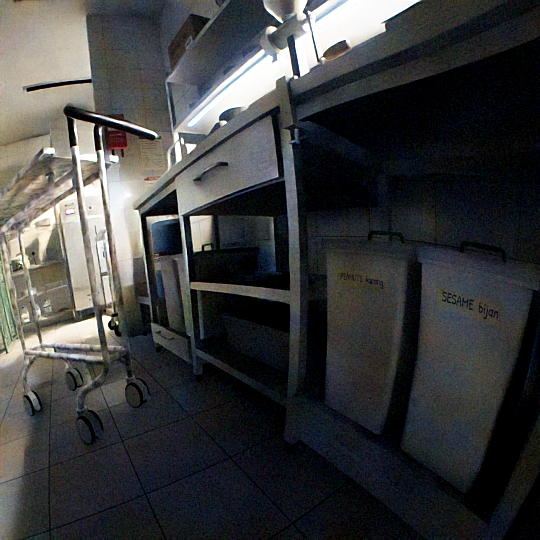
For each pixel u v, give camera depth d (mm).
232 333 1191
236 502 710
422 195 548
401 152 490
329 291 613
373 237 812
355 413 633
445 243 534
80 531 698
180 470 857
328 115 428
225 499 726
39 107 2408
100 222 3437
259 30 741
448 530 324
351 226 891
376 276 469
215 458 879
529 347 333
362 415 611
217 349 1262
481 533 252
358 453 543
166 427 1082
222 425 1034
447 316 333
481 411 295
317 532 575
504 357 232
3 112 2195
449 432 375
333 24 394
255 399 1164
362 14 313
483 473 363
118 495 800
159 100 1744
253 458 847
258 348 1045
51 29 1227
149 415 1183
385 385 524
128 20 1308
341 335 617
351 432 554
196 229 2095
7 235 3226
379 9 273
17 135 2872
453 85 160
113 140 1745
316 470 746
